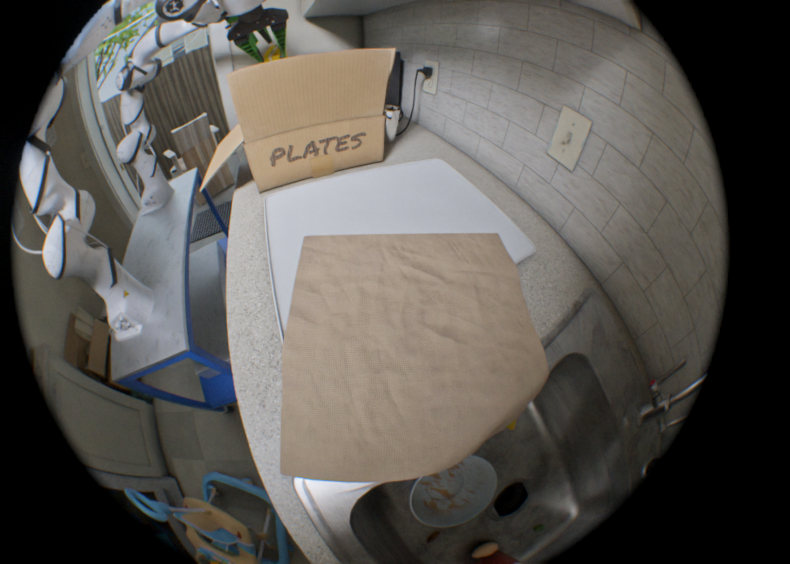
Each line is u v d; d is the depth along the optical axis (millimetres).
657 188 119
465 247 333
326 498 122
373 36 729
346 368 222
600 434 125
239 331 249
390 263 314
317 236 348
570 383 223
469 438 164
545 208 385
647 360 134
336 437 173
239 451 665
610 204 229
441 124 621
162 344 349
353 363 225
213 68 1723
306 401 199
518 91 330
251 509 426
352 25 743
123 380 263
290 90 305
